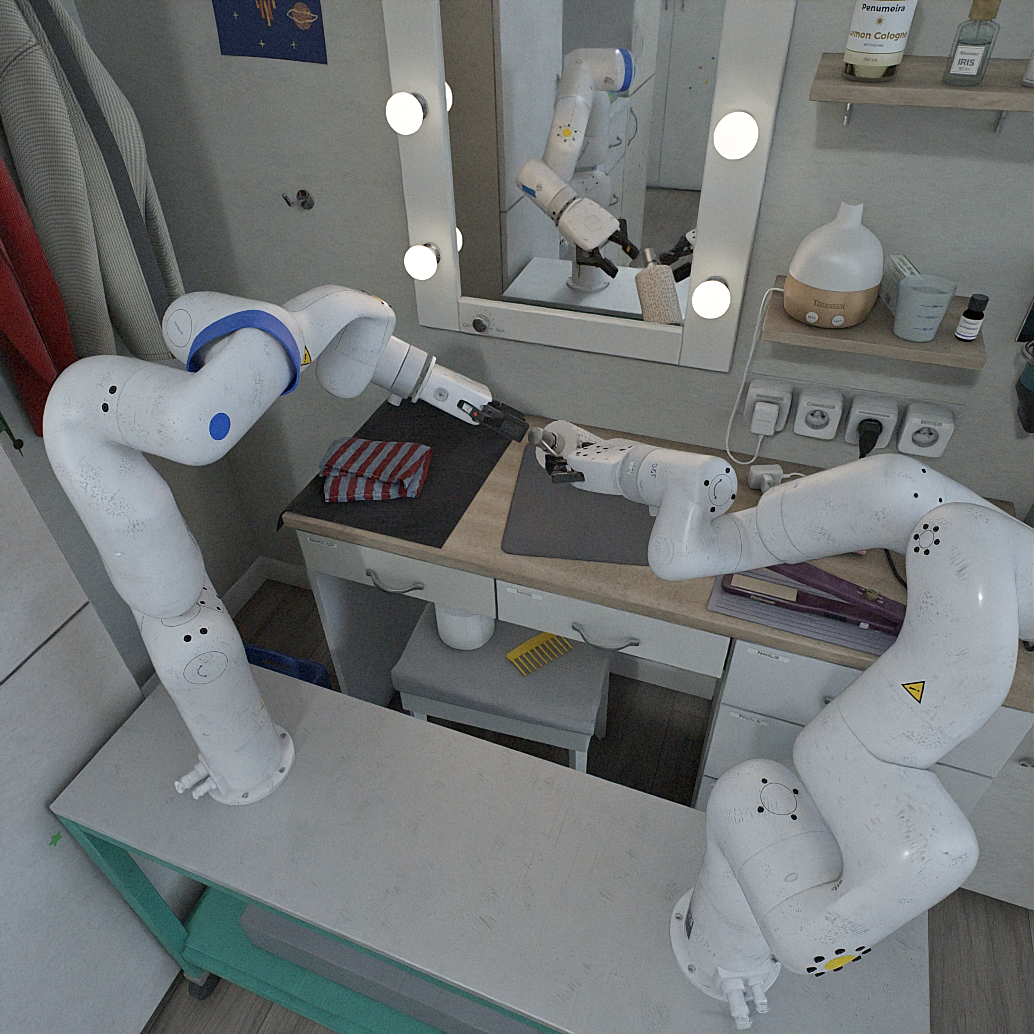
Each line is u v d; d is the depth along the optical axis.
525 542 1.293
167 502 0.756
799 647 1.121
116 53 1.422
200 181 1.533
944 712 0.570
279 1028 1.422
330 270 1.556
